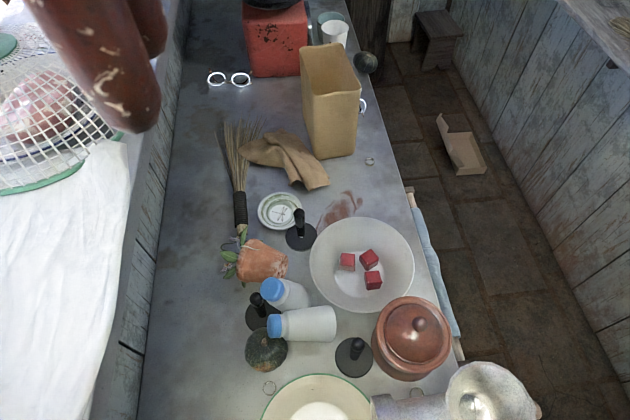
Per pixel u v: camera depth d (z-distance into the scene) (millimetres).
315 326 629
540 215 1846
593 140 1463
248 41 1002
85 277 344
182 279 747
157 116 162
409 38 2742
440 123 2007
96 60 128
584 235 1565
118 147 427
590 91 1450
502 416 439
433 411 470
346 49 1176
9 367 301
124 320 611
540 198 1829
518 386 429
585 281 1587
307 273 753
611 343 1482
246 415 612
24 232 372
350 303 690
